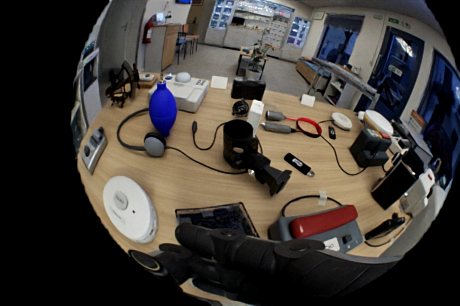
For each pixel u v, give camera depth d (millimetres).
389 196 231
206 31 4959
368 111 508
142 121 272
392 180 234
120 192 102
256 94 486
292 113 502
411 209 197
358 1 2181
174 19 2600
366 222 209
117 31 1197
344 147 424
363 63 2596
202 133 315
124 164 171
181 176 215
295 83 3666
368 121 474
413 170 188
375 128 447
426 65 1072
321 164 339
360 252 143
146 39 1664
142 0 1091
